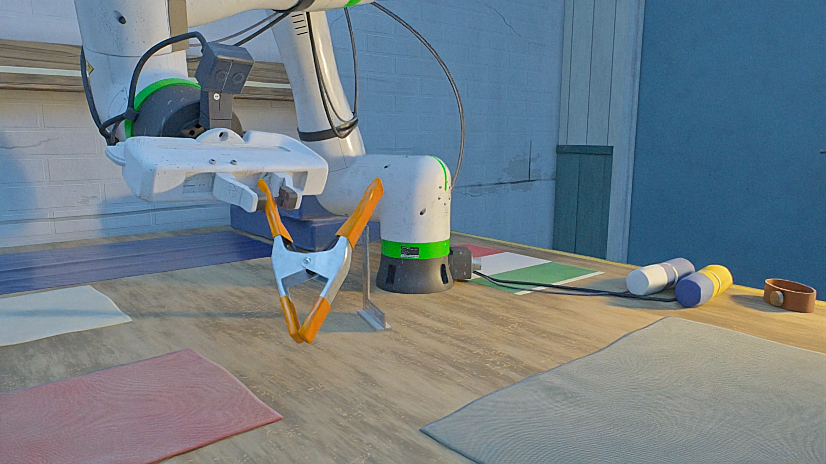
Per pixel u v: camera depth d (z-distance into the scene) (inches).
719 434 22.71
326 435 22.56
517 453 21.25
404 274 42.42
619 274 48.55
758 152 90.04
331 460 20.84
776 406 25.05
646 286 41.28
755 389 26.64
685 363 29.66
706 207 97.06
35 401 25.18
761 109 89.07
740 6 89.81
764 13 87.37
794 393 26.29
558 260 53.79
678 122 99.18
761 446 21.83
